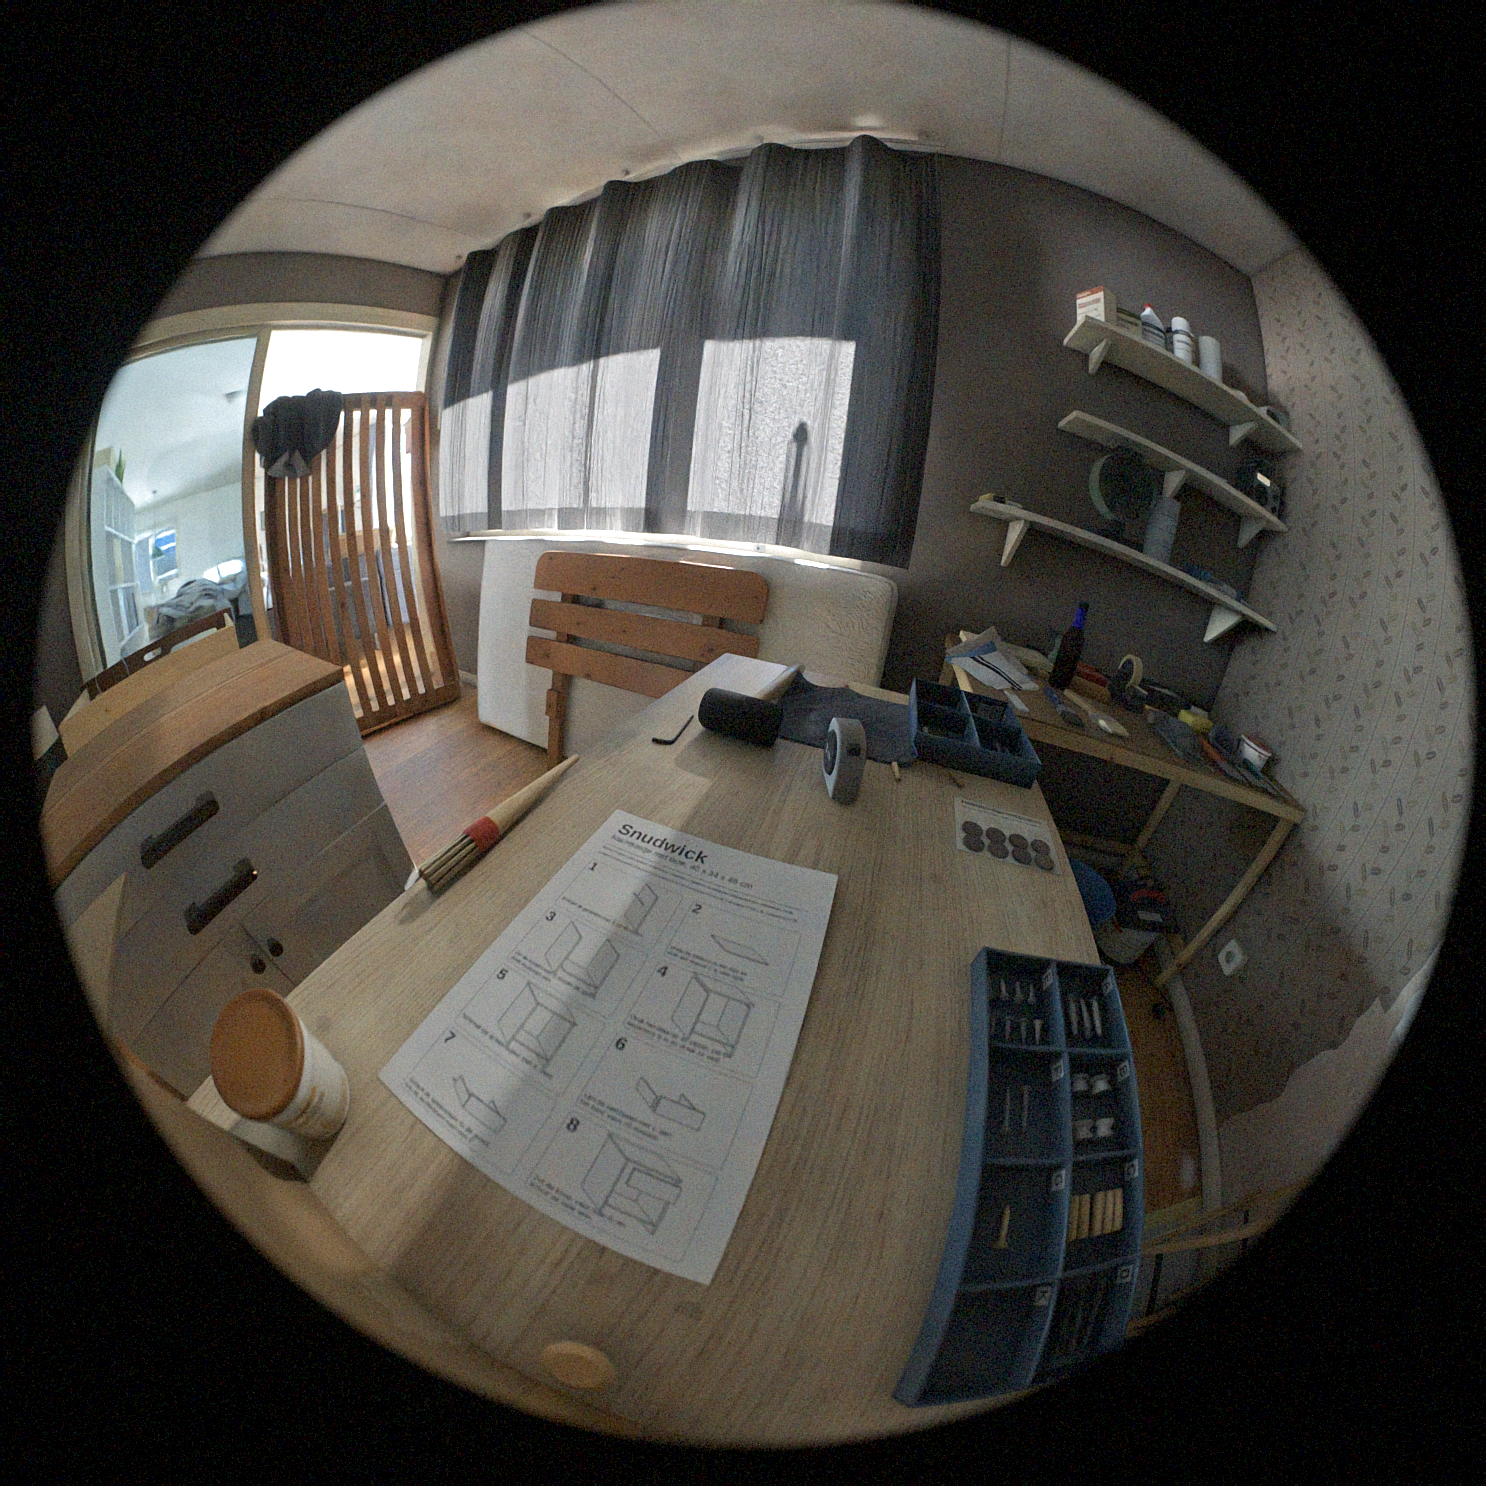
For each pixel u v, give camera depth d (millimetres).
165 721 222
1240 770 565
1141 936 825
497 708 1707
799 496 1177
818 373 988
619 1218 98
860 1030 211
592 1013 202
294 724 396
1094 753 649
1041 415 867
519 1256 63
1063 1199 80
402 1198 63
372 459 3476
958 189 539
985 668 876
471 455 1419
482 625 1642
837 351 885
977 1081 163
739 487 1176
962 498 1071
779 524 1243
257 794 330
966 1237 77
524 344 1128
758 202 683
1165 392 635
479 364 1225
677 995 224
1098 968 215
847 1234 98
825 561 1423
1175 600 899
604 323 1069
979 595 1170
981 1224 88
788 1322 52
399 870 634
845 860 349
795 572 1187
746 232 755
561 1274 62
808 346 960
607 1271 70
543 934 244
